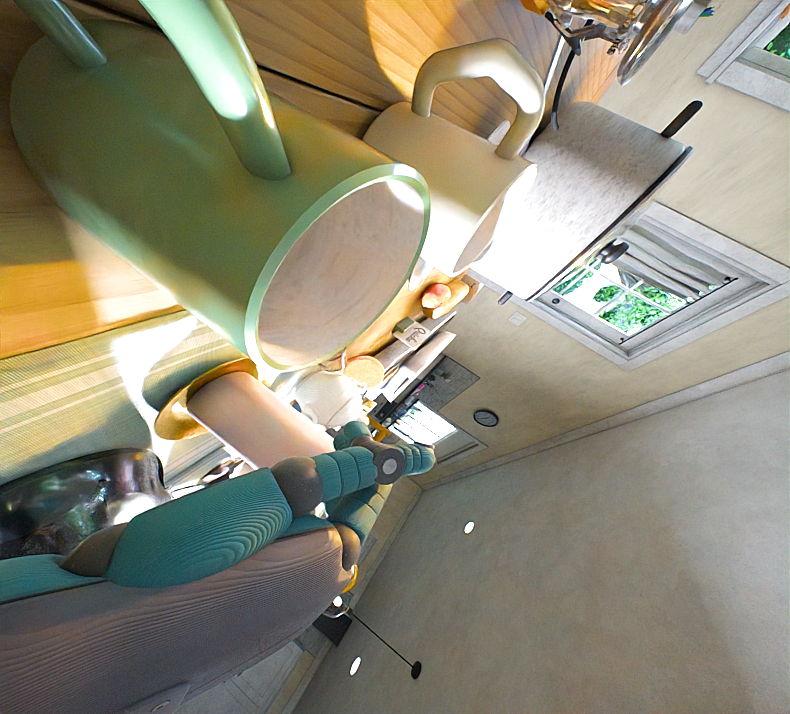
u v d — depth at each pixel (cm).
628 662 123.1
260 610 6.6
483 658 178.4
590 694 125.0
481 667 174.9
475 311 258.3
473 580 240.1
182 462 28.7
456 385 327.7
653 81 134.9
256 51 9.5
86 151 5.9
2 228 8.1
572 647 144.3
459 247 15.5
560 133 34.2
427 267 41.5
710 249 157.7
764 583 109.5
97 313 11.9
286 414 21.7
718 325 173.7
